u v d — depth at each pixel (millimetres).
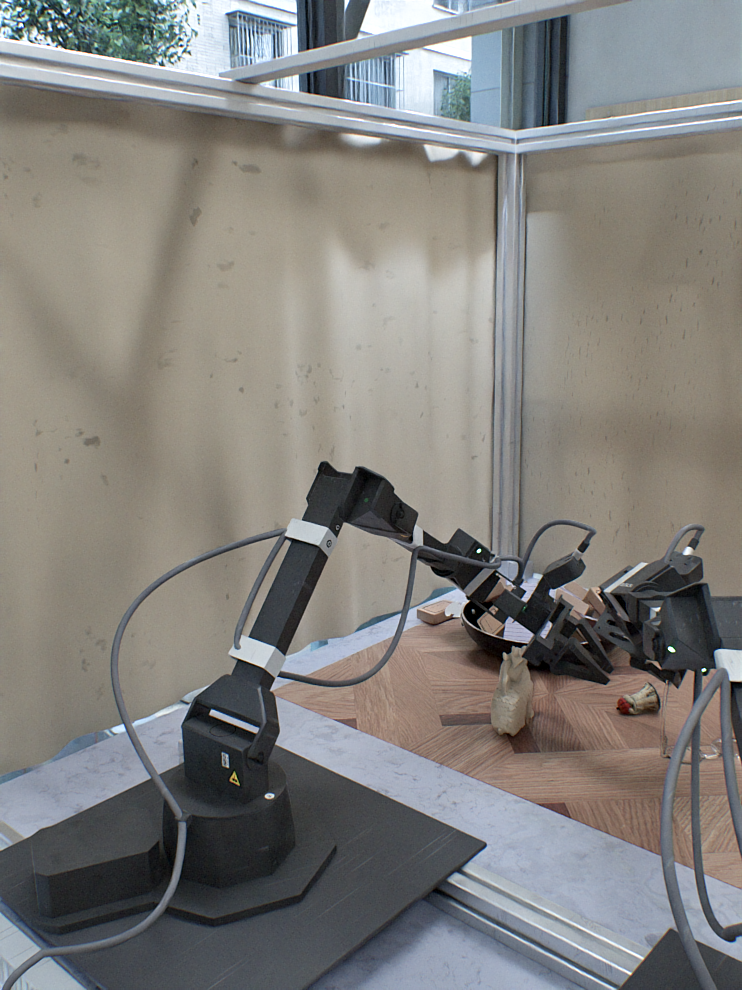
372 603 1741
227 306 1368
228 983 787
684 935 539
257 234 1402
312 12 2417
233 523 1434
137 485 1303
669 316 1675
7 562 1168
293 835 955
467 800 1138
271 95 1309
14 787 1186
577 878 988
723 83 2968
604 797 1137
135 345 1270
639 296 1716
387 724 1331
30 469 1184
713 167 1579
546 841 1053
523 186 1799
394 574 1761
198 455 1388
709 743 1262
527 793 1149
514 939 881
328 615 1641
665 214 1648
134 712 1355
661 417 1721
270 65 1215
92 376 1228
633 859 1018
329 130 1447
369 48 1104
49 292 1173
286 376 1482
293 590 971
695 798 844
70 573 1260
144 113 1236
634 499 1801
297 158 1447
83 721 1314
